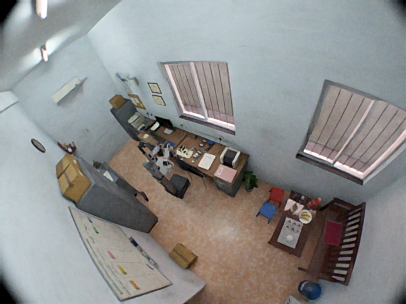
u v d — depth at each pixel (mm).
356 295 768
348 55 721
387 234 841
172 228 2757
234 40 1198
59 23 787
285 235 1923
